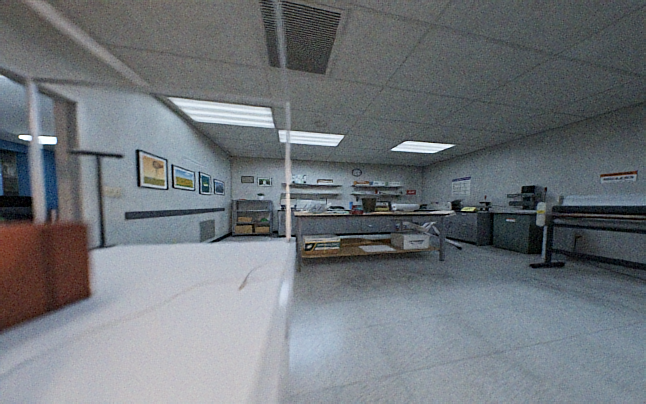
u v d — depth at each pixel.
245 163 4.360
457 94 1.883
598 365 0.811
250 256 0.691
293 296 1.416
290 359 0.838
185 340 0.263
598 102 2.022
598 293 1.478
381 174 5.107
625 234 2.122
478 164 3.780
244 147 3.643
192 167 2.622
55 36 1.096
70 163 1.200
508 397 0.675
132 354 0.238
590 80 1.667
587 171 2.392
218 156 3.569
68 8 1.067
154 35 1.236
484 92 1.849
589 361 0.832
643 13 1.086
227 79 1.668
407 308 1.256
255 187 4.435
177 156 2.275
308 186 4.701
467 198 4.018
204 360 0.229
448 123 2.550
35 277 0.306
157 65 1.503
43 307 0.315
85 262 0.371
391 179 5.179
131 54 1.393
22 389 0.192
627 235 2.110
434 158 4.454
